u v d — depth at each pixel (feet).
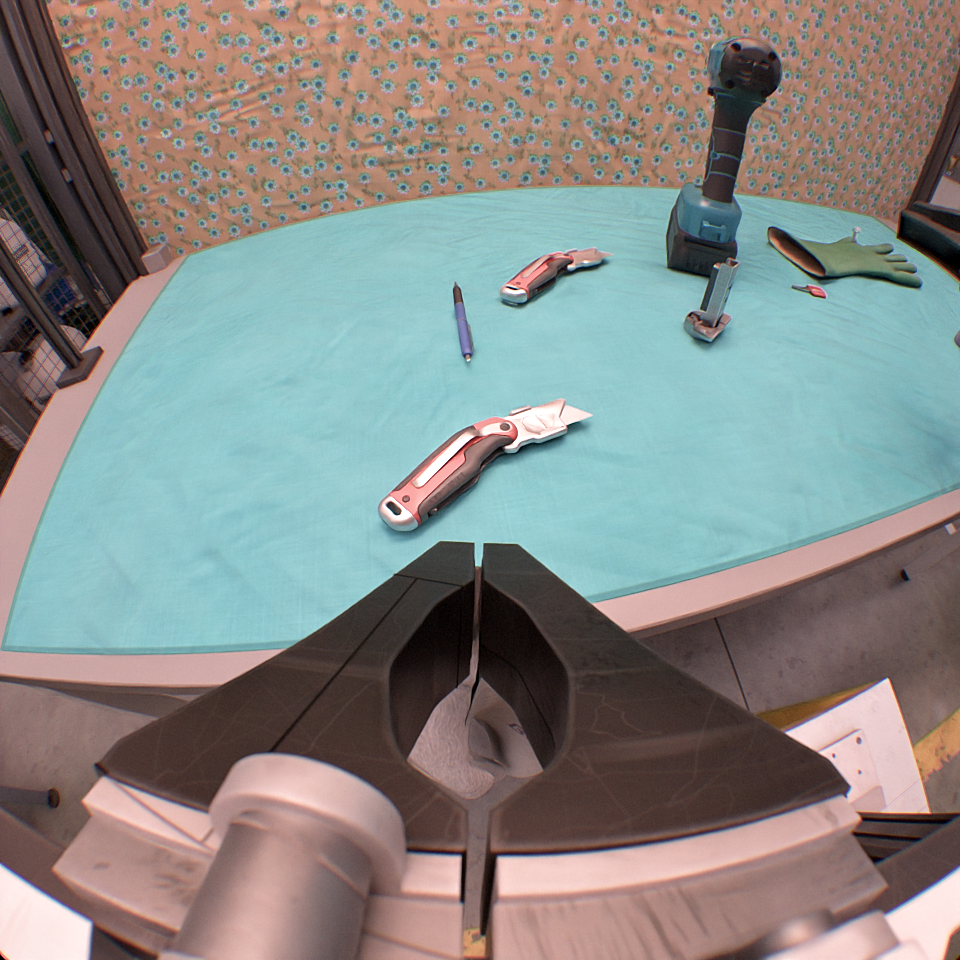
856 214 2.212
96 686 0.722
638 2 1.282
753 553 0.819
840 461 0.942
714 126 1.078
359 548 0.882
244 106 1.471
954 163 3.862
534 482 0.957
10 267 0.945
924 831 0.535
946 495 0.850
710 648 2.813
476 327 1.303
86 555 0.885
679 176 2.107
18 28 0.627
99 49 0.966
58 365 3.650
